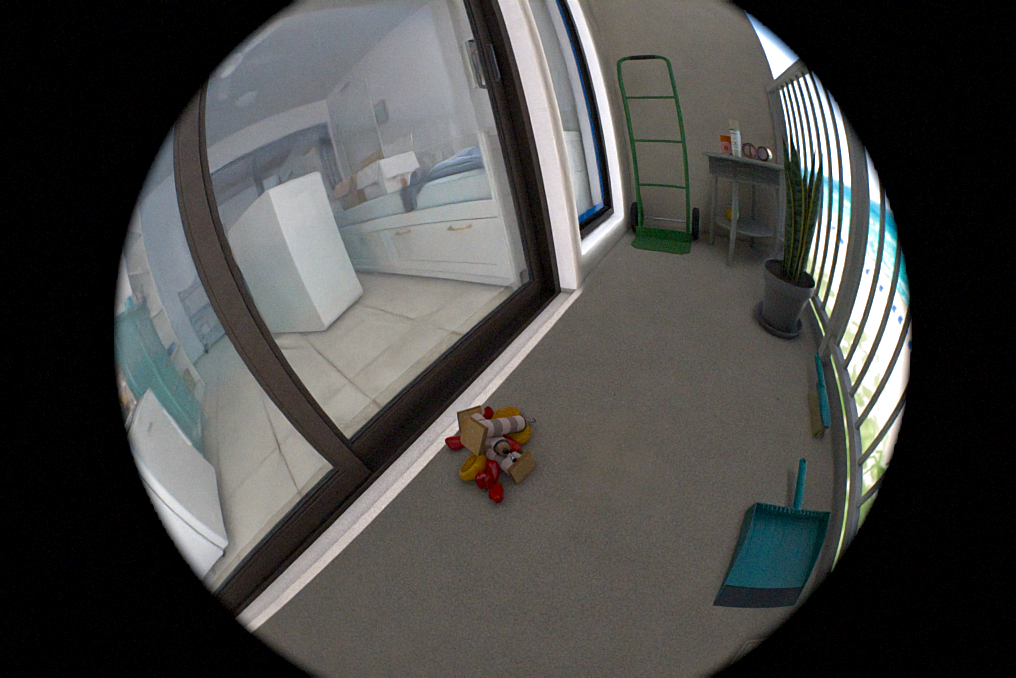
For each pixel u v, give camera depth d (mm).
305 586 343
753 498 371
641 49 960
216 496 470
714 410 587
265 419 880
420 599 363
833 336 468
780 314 672
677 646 183
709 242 1369
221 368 1459
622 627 263
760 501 357
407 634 288
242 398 1045
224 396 1103
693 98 1019
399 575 409
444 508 546
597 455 589
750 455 453
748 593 204
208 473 515
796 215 501
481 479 541
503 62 689
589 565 391
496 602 355
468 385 891
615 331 929
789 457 394
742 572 252
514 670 220
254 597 247
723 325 822
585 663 213
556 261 1175
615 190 1523
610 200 1541
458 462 646
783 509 289
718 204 1353
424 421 777
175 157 119
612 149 1368
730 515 369
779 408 507
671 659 160
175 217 1277
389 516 535
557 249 1143
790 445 415
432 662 233
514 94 767
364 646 239
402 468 678
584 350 886
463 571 418
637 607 290
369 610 326
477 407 690
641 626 253
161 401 457
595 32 959
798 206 477
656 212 1661
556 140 871
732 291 965
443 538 484
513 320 1110
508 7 523
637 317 964
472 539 477
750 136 939
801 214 481
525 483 571
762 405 539
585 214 1367
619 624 271
